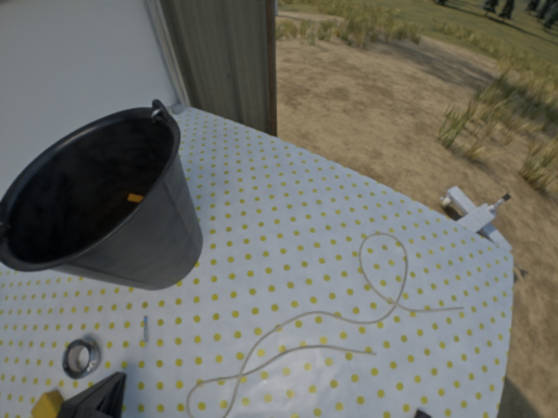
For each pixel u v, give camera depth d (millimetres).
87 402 180
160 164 395
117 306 377
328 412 279
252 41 1072
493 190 1552
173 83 715
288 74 2893
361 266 421
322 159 616
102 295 388
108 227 408
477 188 1564
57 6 326
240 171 592
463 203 1283
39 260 203
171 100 774
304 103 2330
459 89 2914
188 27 738
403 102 2433
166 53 616
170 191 254
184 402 287
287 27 5130
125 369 310
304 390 301
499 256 419
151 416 269
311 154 630
